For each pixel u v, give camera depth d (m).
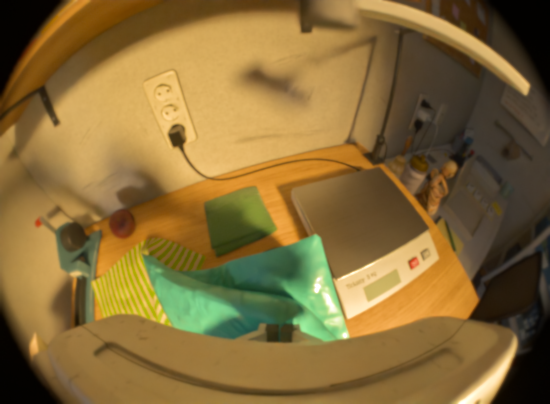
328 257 0.261
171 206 0.400
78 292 0.215
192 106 0.312
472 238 0.378
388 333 0.063
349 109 0.439
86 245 0.309
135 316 0.070
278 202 0.386
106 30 0.104
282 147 0.476
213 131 0.374
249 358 0.055
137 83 0.223
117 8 0.064
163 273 0.195
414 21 0.060
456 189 0.443
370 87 0.394
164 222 0.370
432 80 0.397
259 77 0.313
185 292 0.166
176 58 0.223
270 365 0.051
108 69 0.167
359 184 0.352
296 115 0.413
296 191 0.349
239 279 0.195
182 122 0.320
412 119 0.528
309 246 0.173
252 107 0.363
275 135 0.440
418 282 0.245
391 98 0.324
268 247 0.322
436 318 0.058
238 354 0.058
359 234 0.281
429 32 0.065
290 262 0.173
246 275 0.190
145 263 0.218
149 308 0.244
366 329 0.214
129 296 0.253
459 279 0.223
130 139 0.298
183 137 0.322
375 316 0.225
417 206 0.352
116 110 0.237
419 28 0.068
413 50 0.300
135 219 0.381
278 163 0.469
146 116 0.282
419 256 0.255
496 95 0.351
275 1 0.187
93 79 0.160
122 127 0.269
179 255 0.316
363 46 0.293
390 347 0.050
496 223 0.383
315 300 0.162
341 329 0.154
